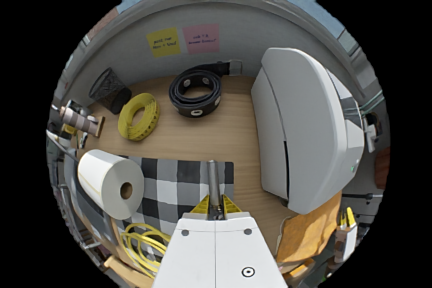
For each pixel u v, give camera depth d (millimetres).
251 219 67
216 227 60
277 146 106
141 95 156
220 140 164
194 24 99
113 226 103
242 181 151
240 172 154
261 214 140
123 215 75
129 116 154
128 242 93
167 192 137
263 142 142
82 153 131
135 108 162
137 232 112
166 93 180
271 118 117
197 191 143
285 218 136
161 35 107
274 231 131
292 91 71
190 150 158
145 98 161
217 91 147
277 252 113
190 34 121
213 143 162
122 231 104
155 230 111
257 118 160
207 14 78
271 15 60
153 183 141
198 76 160
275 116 107
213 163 122
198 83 178
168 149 156
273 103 108
